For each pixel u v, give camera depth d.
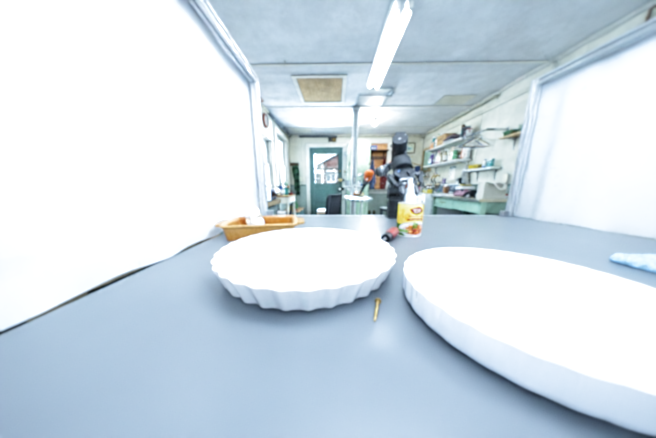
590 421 0.131
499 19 1.594
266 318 0.232
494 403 0.142
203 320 0.228
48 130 0.250
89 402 0.142
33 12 0.238
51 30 0.255
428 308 0.205
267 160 3.819
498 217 0.979
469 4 1.463
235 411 0.136
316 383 0.156
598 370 0.161
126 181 0.349
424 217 0.974
